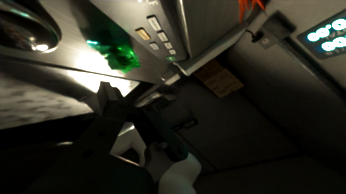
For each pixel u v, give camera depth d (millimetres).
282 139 1273
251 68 683
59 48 182
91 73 318
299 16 295
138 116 67
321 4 248
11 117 302
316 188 933
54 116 426
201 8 161
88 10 155
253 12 363
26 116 333
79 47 199
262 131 1313
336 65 321
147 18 157
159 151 51
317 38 211
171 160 50
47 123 1634
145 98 906
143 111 65
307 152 1188
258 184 1210
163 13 150
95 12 162
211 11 181
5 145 1559
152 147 51
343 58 296
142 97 887
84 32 180
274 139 1300
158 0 129
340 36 185
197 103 1454
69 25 160
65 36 170
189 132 1634
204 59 391
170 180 199
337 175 937
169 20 166
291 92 577
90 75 319
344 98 366
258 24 406
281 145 1297
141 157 324
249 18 393
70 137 1631
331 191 871
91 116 1742
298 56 369
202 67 871
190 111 1504
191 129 1607
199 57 370
